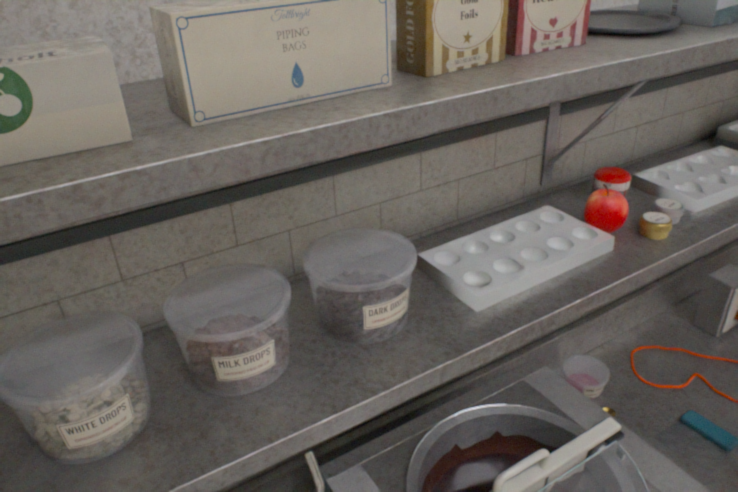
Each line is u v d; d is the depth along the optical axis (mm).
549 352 1278
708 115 1263
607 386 1271
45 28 564
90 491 545
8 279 644
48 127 420
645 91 1101
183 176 424
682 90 1172
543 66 612
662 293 1450
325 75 521
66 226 654
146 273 729
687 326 1438
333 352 710
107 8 586
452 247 872
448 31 580
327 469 869
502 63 630
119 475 561
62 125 424
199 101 470
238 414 626
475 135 918
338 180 823
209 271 775
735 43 727
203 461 573
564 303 778
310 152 471
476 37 604
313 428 610
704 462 1082
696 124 1252
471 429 953
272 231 801
